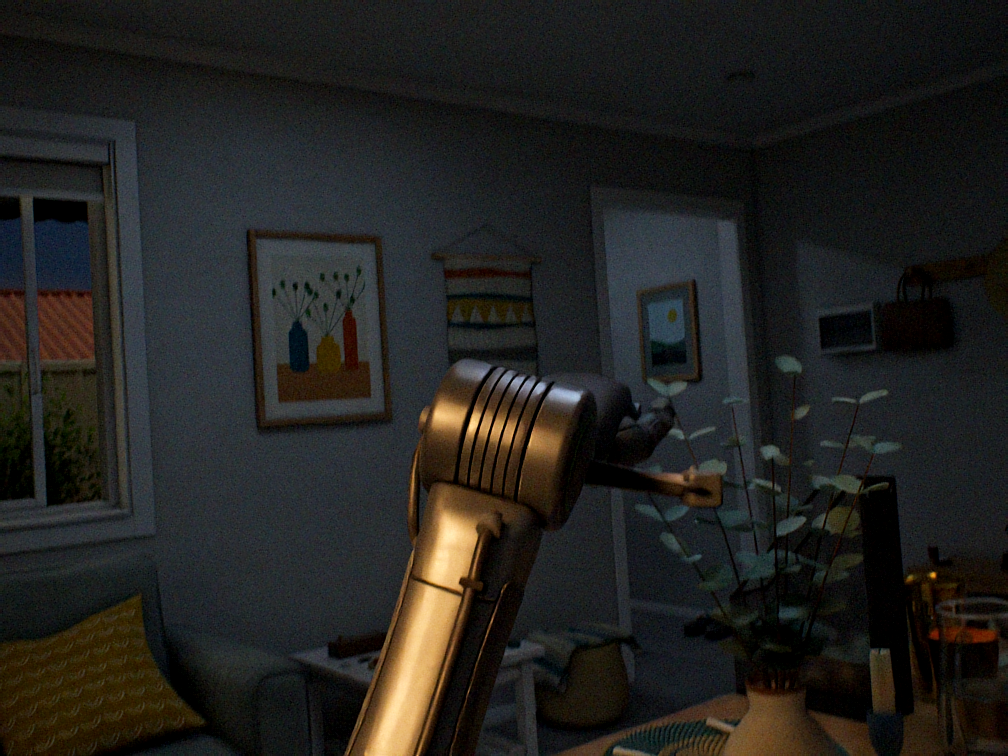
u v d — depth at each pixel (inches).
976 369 170.49
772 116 189.94
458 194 160.44
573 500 20.02
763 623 37.17
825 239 192.68
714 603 216.34
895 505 57.17
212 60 136.86
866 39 150.65
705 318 216.21
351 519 144.97
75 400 271.27
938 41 153.72
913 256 178.81
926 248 176.87
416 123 156.55
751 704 37.52
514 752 127.05
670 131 190.77
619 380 237.00
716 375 214.27
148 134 131.18
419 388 153.48
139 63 131.12
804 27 143.84
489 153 164.78
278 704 99.57
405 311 152.94
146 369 128.42
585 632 158.34
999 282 164.79
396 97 154.67
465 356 158.26
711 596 216.94
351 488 145.32
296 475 140.32
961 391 172.63
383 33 135.41
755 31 144.13
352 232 148.38
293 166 143.37
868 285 185.84
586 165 177.63
